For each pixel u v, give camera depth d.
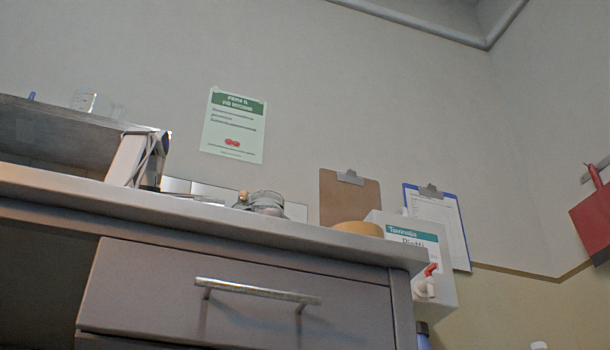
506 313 1.717
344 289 0.758
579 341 1.738
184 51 1.935
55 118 1.344
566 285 1.842
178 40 1.959
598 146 1.838
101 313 0.628
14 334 1.077
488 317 1.684
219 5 2.160
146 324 0.638
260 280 0.722
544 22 2.273
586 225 1.748
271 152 1.788
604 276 1.698
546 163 2.071
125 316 0.635
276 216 0.793
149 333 0.633
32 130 1.383
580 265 1.801
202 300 0.678
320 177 1.778
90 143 1.420
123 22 1.918
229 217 0.729
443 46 2.545
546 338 1.712
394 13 2.521
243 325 0.677
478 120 2.287
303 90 2.026
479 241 1.866
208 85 1.874
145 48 1.878
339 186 1.782
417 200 1.864
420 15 2.645
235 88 1.910
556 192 1.985
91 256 0.802
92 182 0.691
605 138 1.816
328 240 0.762
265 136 1.822
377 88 2.184
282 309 0.708
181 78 1.851
